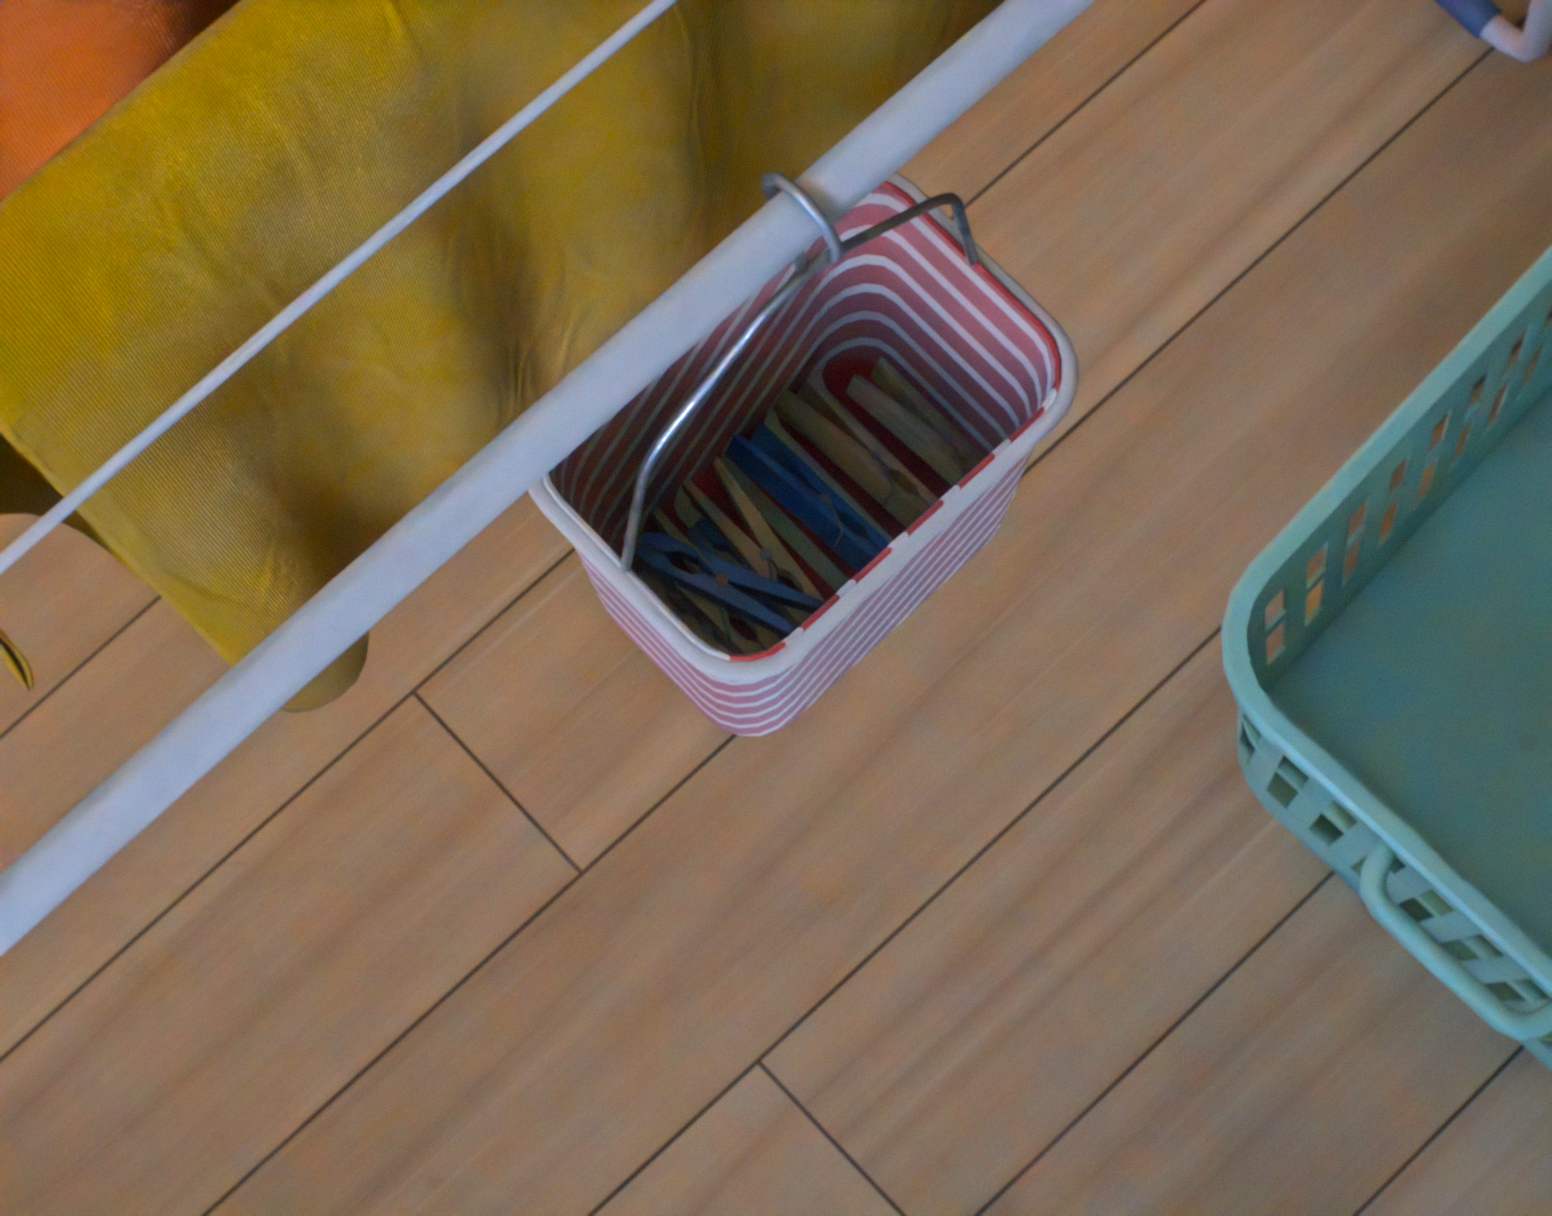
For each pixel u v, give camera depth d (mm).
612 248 963
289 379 855
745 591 977
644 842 1576
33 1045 1548
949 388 978
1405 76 1692
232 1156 1533
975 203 1672
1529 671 1592
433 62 758
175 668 1603
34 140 894
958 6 1017
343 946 1562
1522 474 1622
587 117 858
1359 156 1679
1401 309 1654
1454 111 1686
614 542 995
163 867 1574
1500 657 1594
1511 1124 1532
